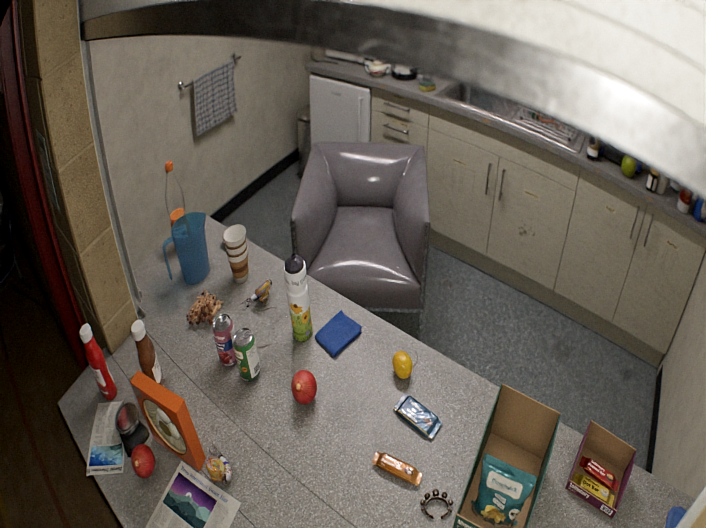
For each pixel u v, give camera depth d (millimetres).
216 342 1144
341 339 1284
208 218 1655
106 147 2073
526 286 2929
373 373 1230
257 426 1092
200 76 2527
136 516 877
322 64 2903
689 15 245
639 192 2103
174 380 1151
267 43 3065
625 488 1031
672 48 268
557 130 2439
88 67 834
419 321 2372
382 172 2488
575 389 2468
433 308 2809
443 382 1227
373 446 1088
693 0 237
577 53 320
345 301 1399
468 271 3059
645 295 2382
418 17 377
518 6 327
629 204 2206
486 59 364
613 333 2698
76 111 818
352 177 2484
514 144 2447
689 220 1984
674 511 897
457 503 1005
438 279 2984
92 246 1010
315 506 974
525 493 877
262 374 1197
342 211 2532
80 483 1776
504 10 335
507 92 369
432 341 2635
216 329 1129
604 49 304
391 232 2417
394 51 407
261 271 1466
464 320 2761
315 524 946
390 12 388
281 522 939
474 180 2705
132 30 622
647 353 2605
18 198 1981
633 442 2242
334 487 1009
